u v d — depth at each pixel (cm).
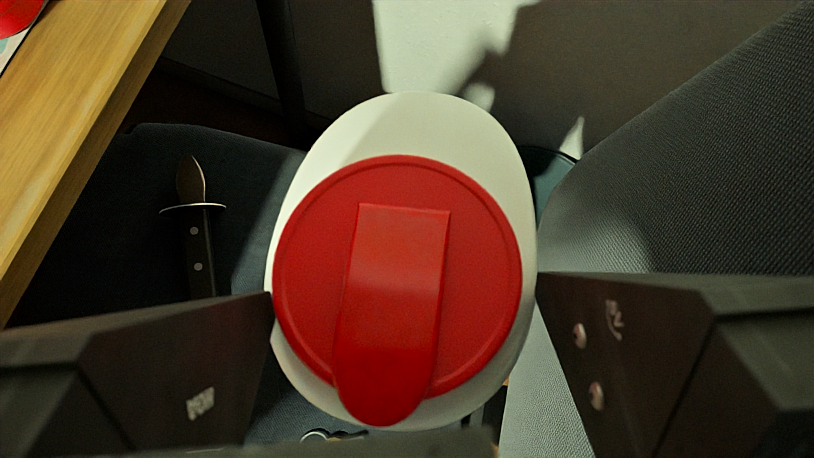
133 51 27.0
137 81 28.2
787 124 18.4
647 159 26.8
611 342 10.4
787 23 20.0
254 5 73.1
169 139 50.3
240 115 104.1
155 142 50.0
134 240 47.1
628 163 28.6
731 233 19.6
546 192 92.6
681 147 24.2
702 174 22.1
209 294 45.1
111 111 26.9
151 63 28.9
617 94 66.1
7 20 24.7
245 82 97.7
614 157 30.4
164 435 8.6
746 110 20.7
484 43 64.9
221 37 84.6
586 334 11.9
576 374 12.8
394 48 72.1
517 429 33.2
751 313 6.8
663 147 25.7
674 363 8.0
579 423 26.3
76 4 27.0
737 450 6.6
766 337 6.6
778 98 19.2
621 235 27.1
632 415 9.6
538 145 84.8
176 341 9.3
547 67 65.4
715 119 22.4
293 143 95.8
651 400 8.8
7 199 24.0
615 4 52.7
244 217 49.3
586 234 31.0
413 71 76.0
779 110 19.0
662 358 8.3
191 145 50.5
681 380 7.8
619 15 53.8
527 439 31.4
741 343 6.6
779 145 18.5
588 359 11.9
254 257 48.6
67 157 25.0
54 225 25.6
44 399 6.2
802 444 6.2
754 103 20.4
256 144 52.1
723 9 49.1
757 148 19.5
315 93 92.8
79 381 6.6
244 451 5.2
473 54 67.7
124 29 27.1
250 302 13.7
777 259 17.3
